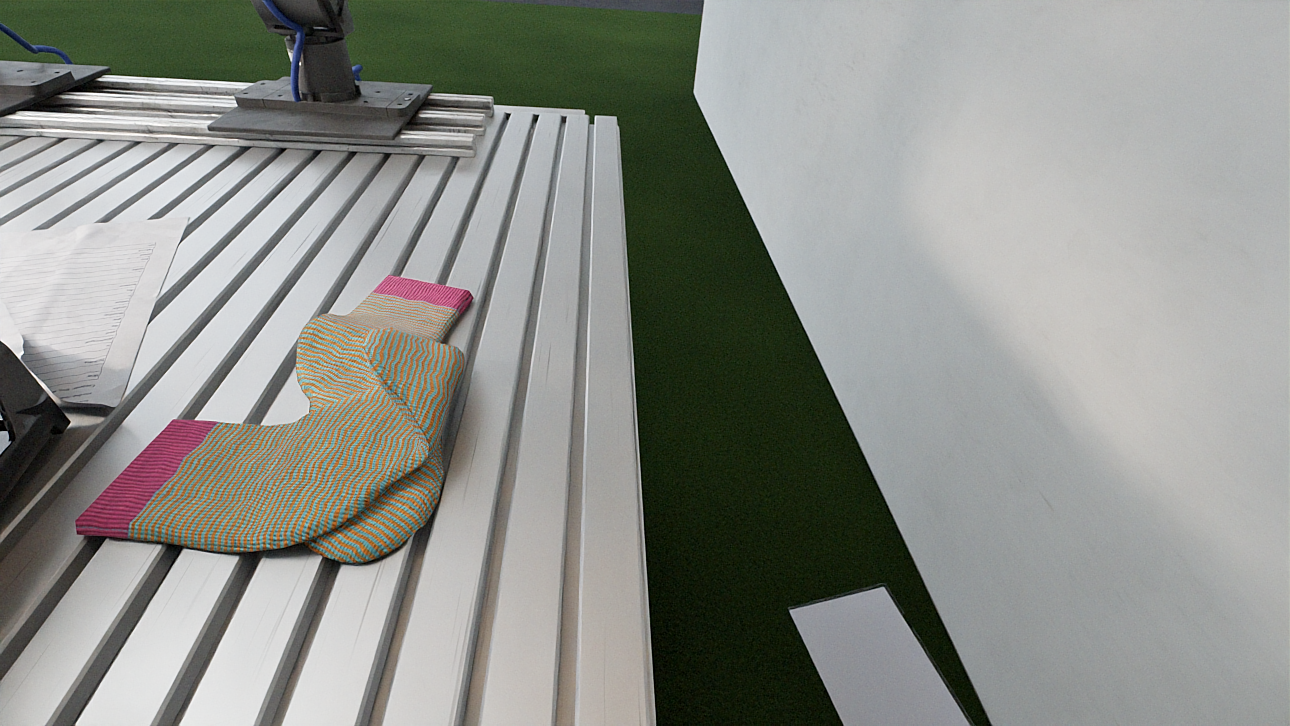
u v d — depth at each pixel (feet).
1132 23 2.324
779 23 6.591
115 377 1.173
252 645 0.801
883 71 4.274
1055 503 2.692
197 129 2.052
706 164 8.972
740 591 3.608
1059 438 2.671
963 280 3.356
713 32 10.031
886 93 4.230
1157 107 2.221
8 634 0.792
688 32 16.536
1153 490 2.229
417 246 1.646
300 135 2.032
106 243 1.549
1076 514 2.577
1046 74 2.758
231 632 0.813
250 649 0.797
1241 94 1.936
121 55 11.332
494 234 1.728
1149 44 2.254
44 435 1.005
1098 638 2.463
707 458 4.419
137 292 1.394
